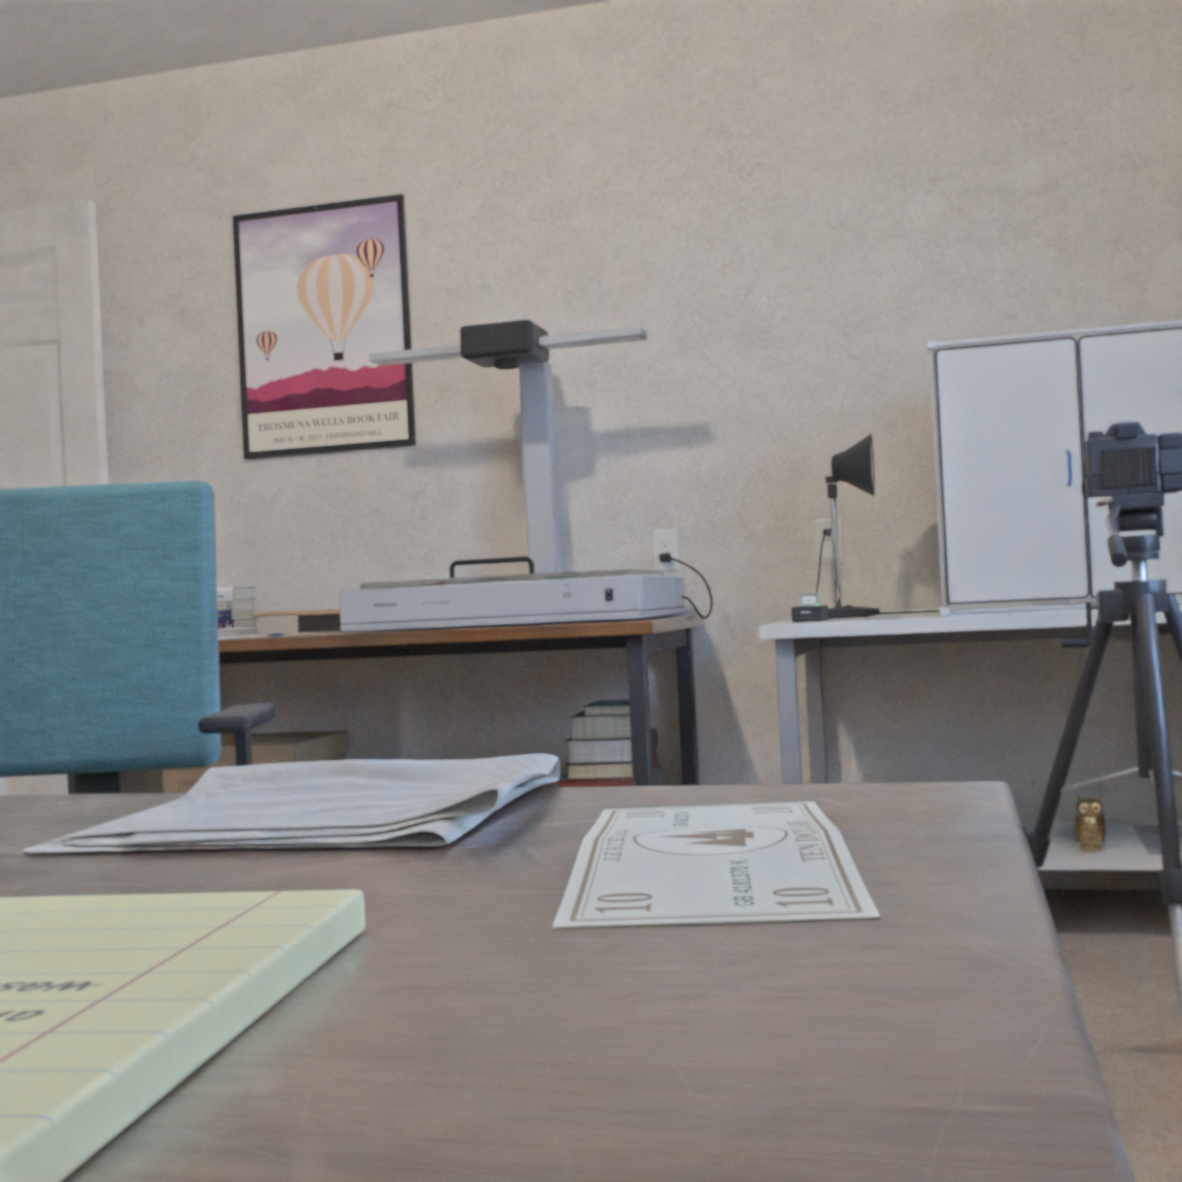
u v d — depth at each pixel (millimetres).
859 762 3644
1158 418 2796
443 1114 182
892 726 3623
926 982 231
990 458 2878
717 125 3730
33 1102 168
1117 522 2091
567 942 271
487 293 3895
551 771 513
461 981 246
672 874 322
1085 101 3496
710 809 426
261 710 2017
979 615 2885
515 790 457
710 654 3742
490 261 3892
